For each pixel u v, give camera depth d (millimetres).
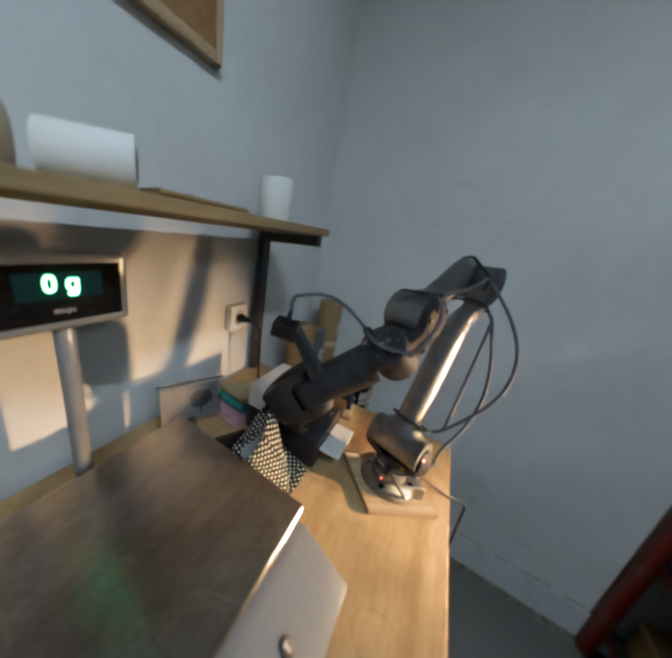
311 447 580
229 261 822
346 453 636
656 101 718
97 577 299
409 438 507
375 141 1139
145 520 361
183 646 255
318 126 1049
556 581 1045
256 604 305
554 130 835
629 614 937
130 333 610
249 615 295
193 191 654
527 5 821
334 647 337
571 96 803
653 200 750
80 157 292
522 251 929
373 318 1285
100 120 463
